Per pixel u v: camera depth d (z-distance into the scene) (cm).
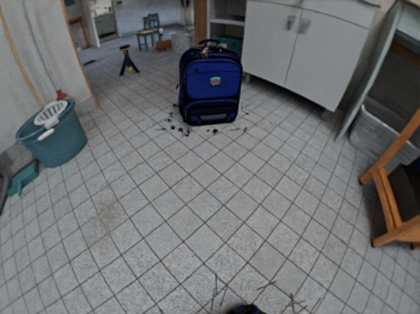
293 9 69.7
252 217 60.2
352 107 79.9
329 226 55.1
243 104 109.0
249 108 108.8
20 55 54.6
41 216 56.3
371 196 61.8
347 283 39.1
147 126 96.4
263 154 81.2
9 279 33.8
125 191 67.6
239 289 43.6
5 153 72.3
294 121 100.4
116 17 348.1
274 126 96.3
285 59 94.6
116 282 43.7
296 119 102.1
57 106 72.6
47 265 42.9
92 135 92.7
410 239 33.4
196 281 45.7
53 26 60.0
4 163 73.7
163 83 136.5
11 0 31.6
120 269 46.8
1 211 53.8
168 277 46.3
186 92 79.3
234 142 86.8
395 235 35.2
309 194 65.6
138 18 392.0
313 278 43.1
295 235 54.4
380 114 89.0
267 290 42.6
